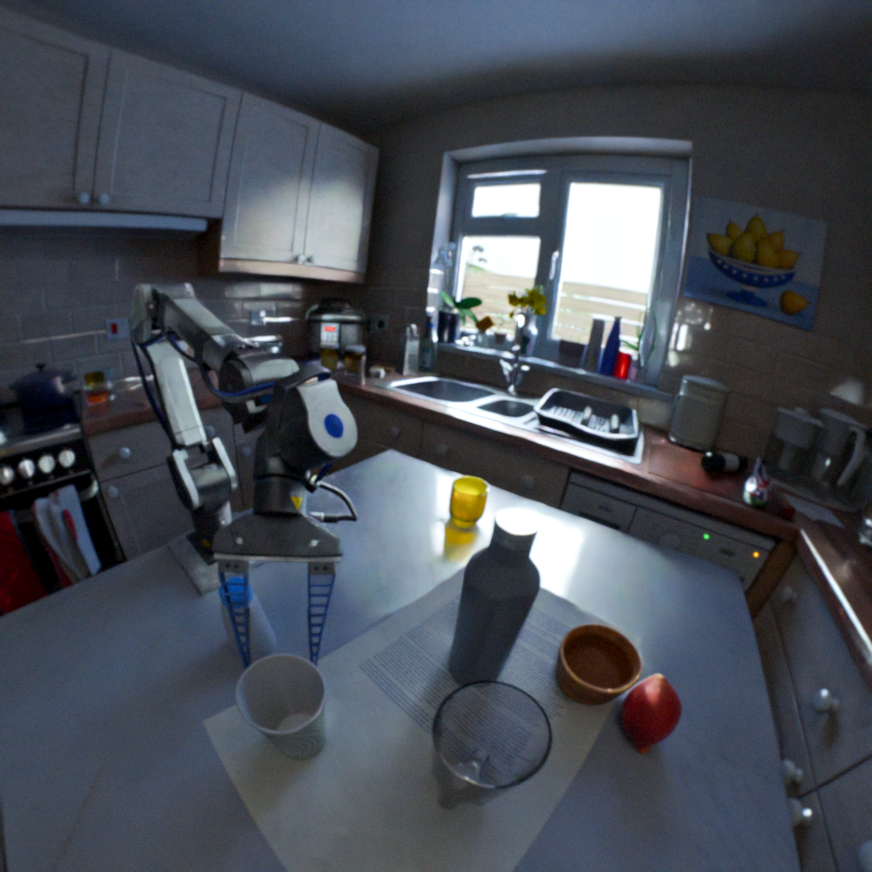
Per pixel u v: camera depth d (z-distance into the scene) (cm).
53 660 22.6
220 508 46.1
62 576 57.4
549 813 20.7
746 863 12.4
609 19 56.9
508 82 103.5
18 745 13.4
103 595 34.4
